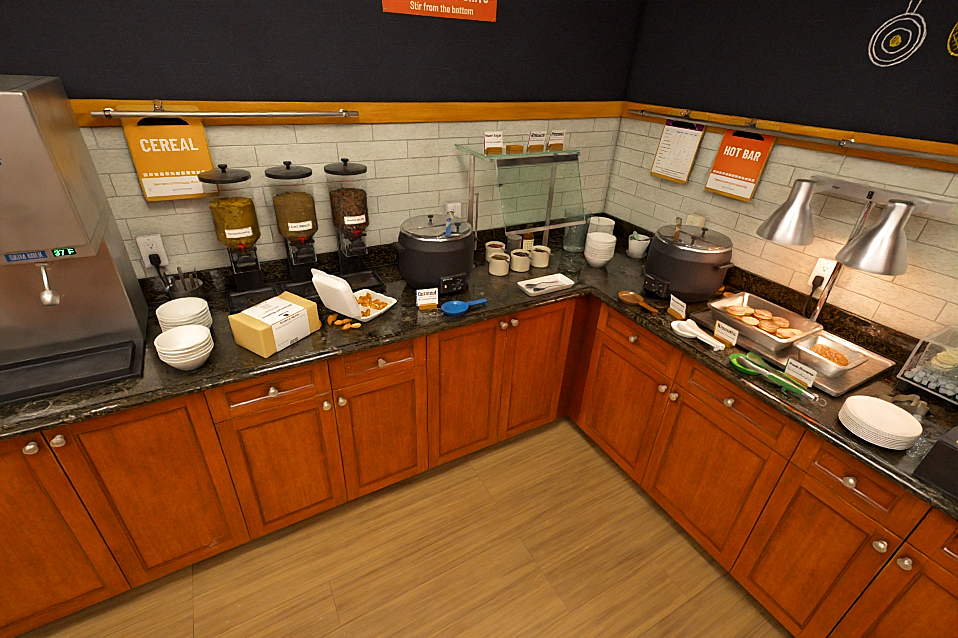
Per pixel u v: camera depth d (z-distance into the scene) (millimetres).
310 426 1723
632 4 2267
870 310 1736
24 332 1408
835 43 1670
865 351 1703
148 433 1435
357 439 1869
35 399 1314
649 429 2009
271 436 1659
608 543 1998
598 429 2336
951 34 1429
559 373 2327
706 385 1712
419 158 2080
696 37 2098
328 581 1806
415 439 2031
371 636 1648
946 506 1154
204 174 1581
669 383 1855
